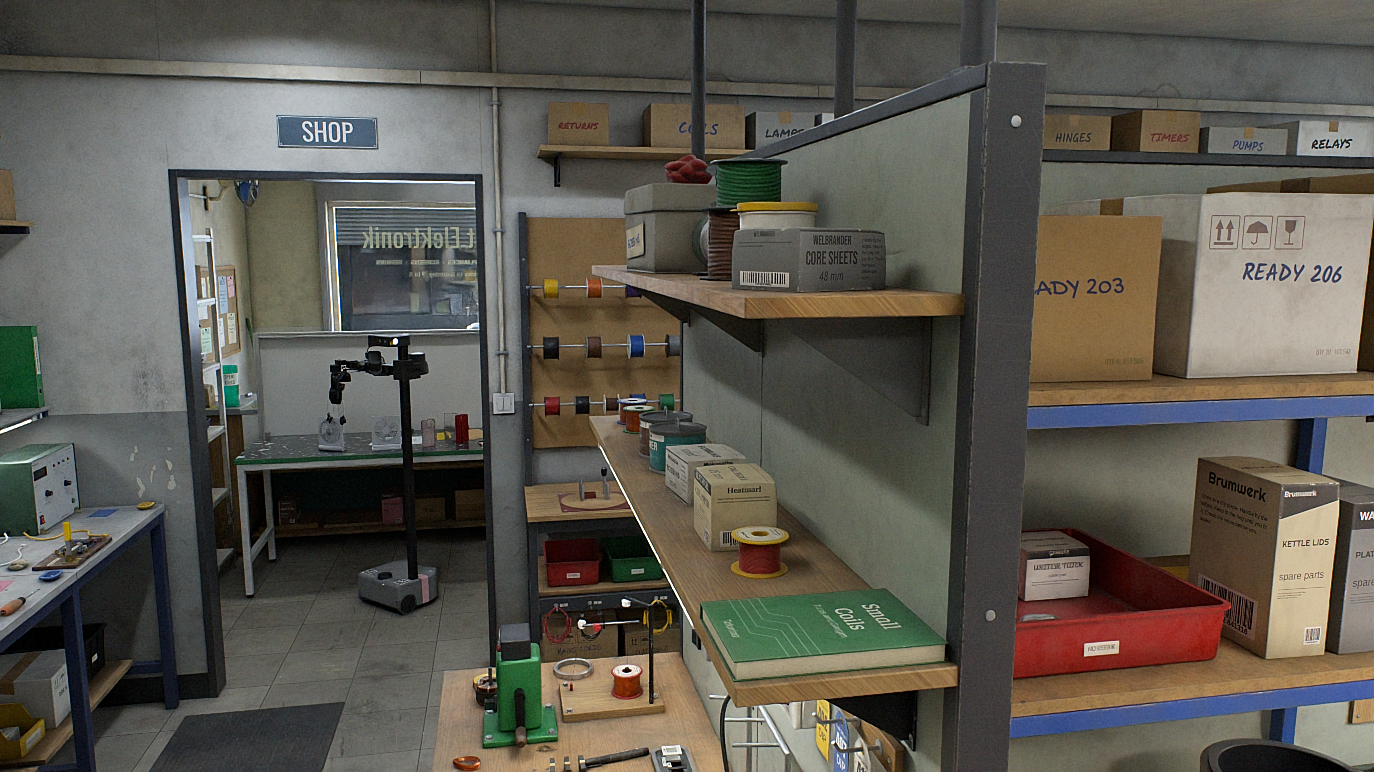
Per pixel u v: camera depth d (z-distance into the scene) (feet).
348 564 18.087
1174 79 14.250
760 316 2.693
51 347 11.730
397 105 12.118
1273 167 5.304
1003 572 2.889
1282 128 14.048
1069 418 3.569
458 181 12.395
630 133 12.757
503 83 12.244
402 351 15.164
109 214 11.641
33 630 11.866
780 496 4.781
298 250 24.663
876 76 13.322
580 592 12.032
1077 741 5.611
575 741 6.263
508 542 13.250
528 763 5.996
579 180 12.714
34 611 8.723
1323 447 5.491
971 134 2.745
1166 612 3.964
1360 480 5.745
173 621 12.503
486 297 12.696
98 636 11.848
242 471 16.006
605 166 12.755
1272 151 13.750
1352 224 3.914
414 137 12.216
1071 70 13.897
